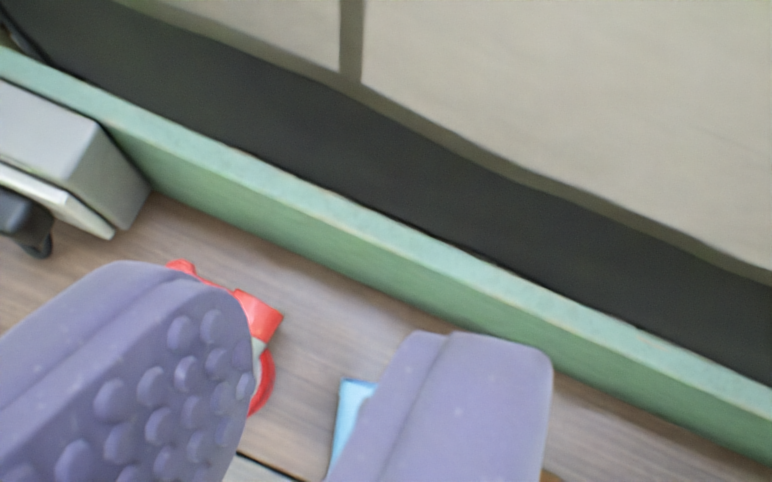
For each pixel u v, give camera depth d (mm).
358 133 978
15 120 361
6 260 475
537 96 676
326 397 469
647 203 787
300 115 1013
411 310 486
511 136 772
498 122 759
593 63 595
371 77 809
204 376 64
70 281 474
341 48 774
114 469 54
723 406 370
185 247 485
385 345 479
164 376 57
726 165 657
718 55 524
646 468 473
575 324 360
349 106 914
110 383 51
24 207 395
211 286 63
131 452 54
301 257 489
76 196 391
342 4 688
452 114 793
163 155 379
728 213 735
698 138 636
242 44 861
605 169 756
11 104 363
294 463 458
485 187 931
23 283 472
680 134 641
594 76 610
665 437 479
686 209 763
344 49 773
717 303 1003
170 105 1196
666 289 1028
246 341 70
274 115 1047
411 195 1106
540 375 52
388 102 837
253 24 804
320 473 457
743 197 696
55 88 369
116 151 396
